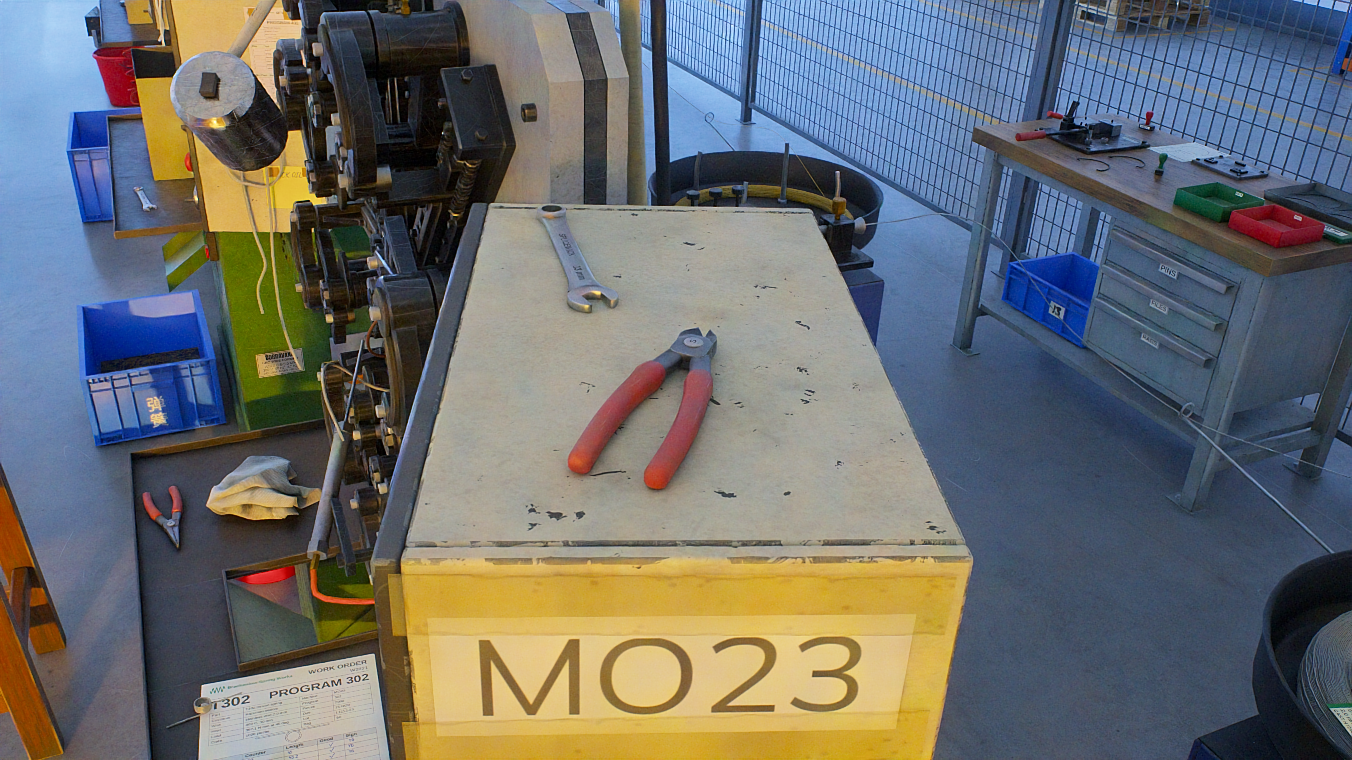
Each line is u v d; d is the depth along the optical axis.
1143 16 9.418
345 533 1.179
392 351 1.049
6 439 3.348
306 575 1.730
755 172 3.361
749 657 0.515
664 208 0.867
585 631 0.502
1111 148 3.576
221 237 2.898
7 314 4.060
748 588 0.497
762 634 0.509
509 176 1.078
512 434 0.572
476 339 0.662
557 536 0.499
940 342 4.162
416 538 0.494
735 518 0.516
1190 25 9.754
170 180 3.040
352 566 1.164
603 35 0.958
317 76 1.369
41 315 4.064
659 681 0.519
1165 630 2.803
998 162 3.765
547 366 0.636
